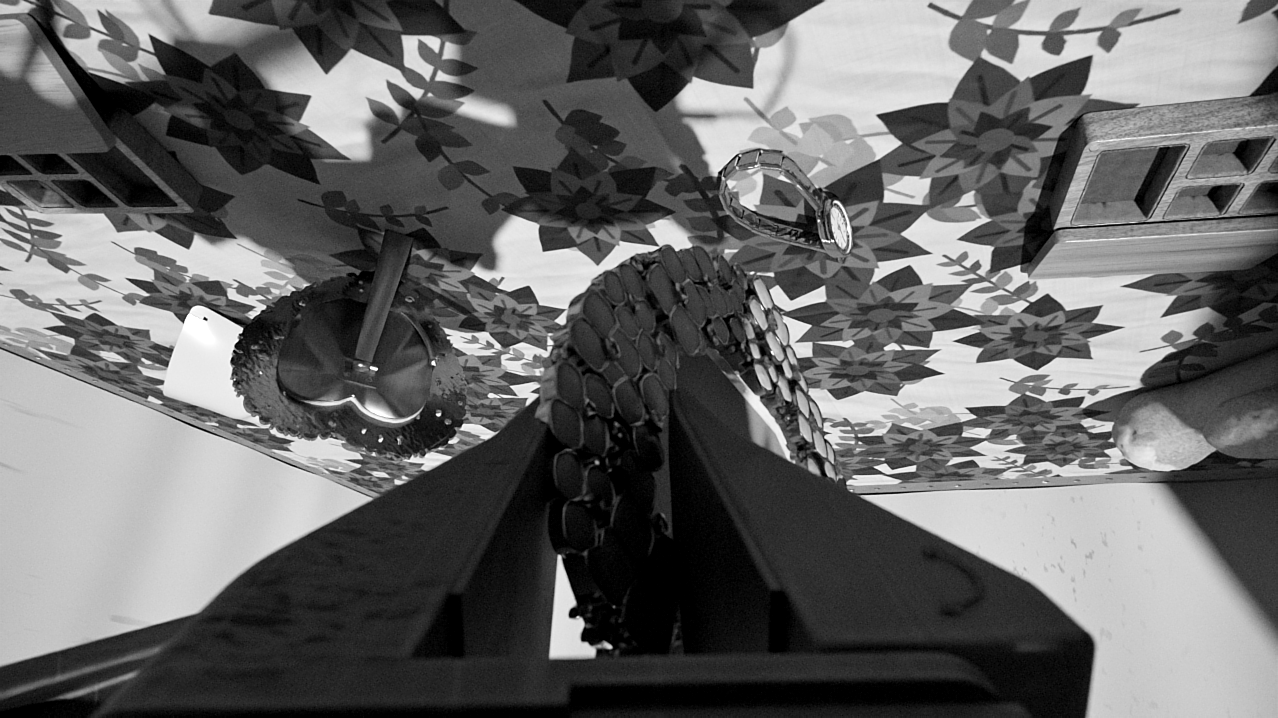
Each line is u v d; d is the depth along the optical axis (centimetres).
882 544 6.9
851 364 53.1
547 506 10.9
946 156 34.0
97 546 71.9
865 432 64.0
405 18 30.2
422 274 47.9
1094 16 27.0
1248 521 63.9
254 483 87.2
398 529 7.3
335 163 38.8
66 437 70.8
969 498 74.5
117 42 32.9
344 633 5.5
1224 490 65.7
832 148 34.3
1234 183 31.5
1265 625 60.6
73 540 70.2
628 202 39.3
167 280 52.1
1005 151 33.4
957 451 65.7
